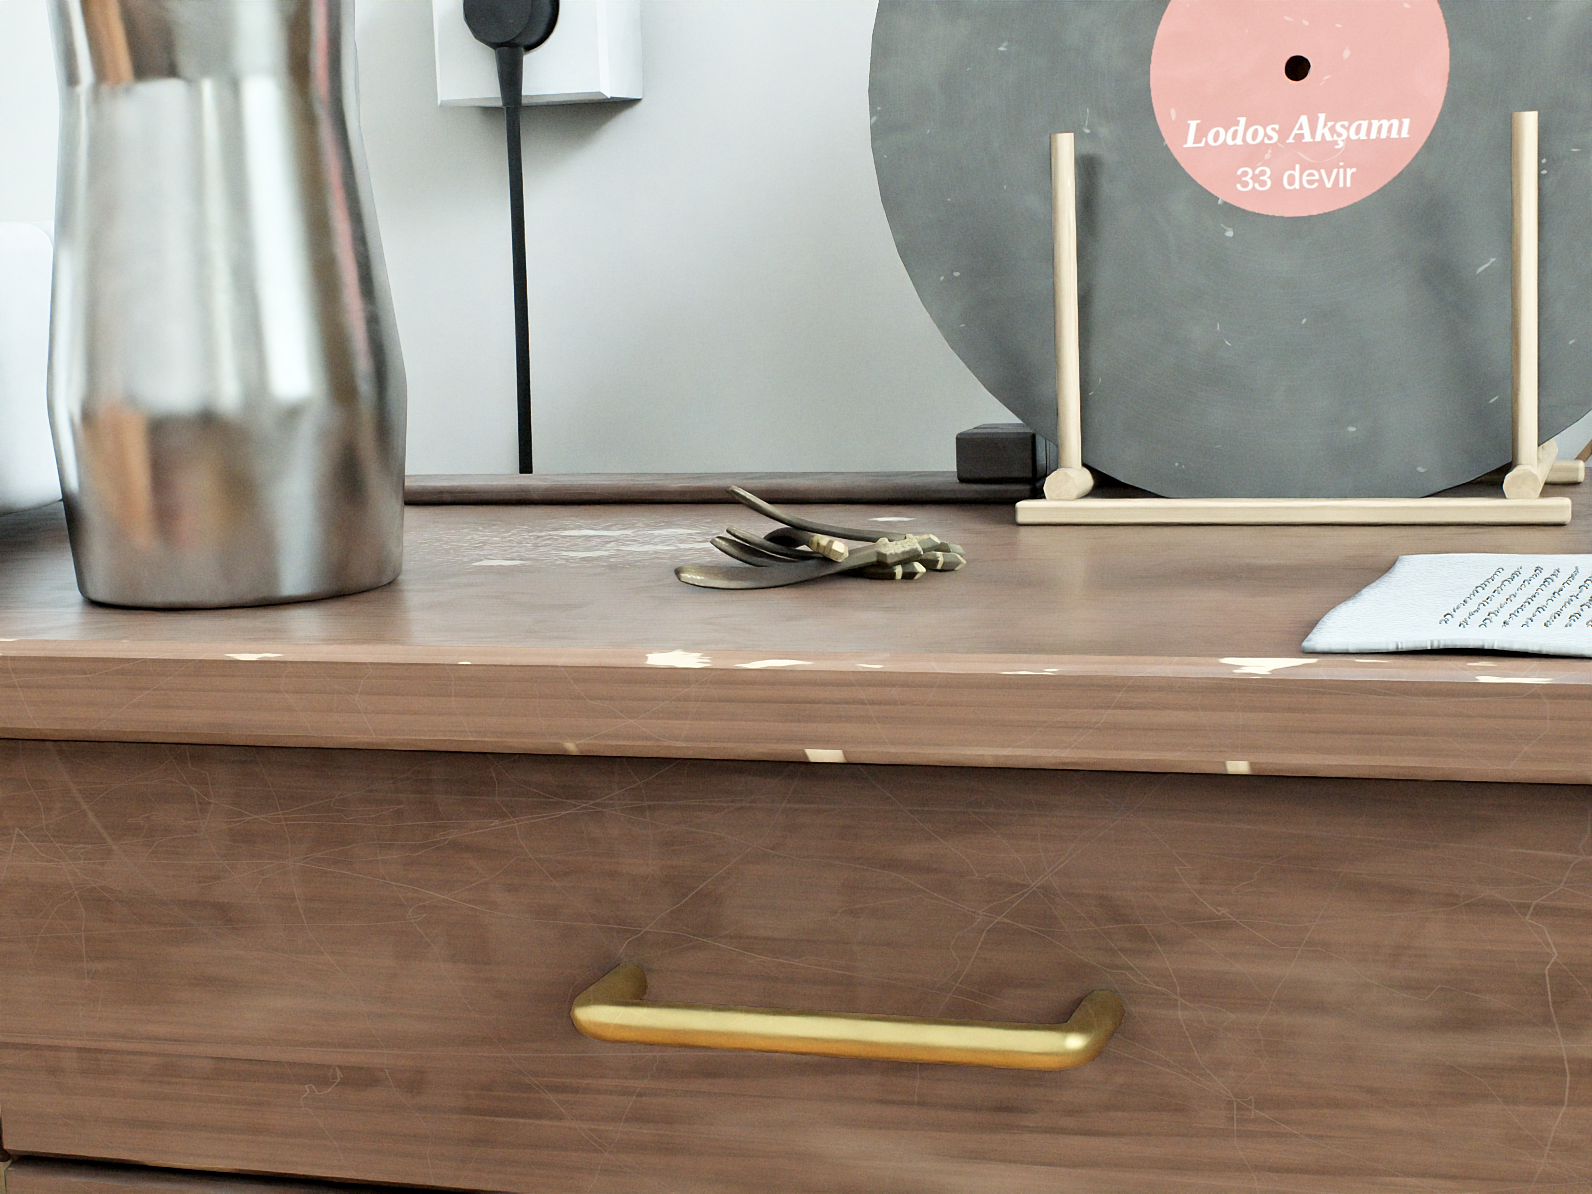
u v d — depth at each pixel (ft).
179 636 2.399
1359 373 2.930
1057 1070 2.113
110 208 2.518
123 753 2.468
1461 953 2.109
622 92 3.872
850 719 2.171
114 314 2.519
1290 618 2.257
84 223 2.538
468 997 2.392
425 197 4.079
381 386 2.613
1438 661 2.029
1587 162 2.855
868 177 3.858
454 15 3.865
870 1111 2.287
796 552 2.672
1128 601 2.386
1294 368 2.952
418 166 4.076
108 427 2.530
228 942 2.462
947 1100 2.263
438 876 2.384
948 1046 2.125
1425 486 2.907
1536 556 2.508
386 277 2.665
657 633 2.310
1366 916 2.129
